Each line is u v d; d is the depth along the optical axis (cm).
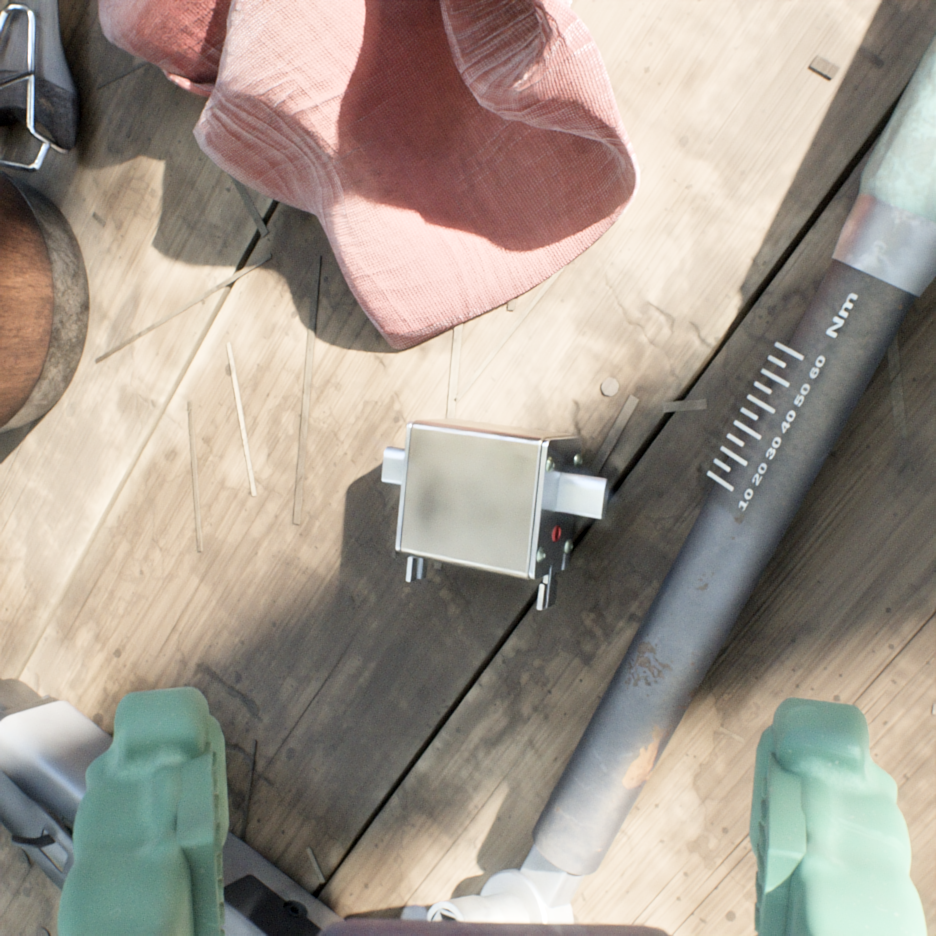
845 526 32.6
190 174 43.4
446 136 37.1
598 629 36.5
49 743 44.4
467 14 33.2
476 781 39.0
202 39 39.3
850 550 32.6
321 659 41.9
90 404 46.6
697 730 35.1
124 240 45.2
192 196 43.4
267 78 34.8
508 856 38.6
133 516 45.9
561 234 36.0
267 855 43.6
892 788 18.5
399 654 40.2
